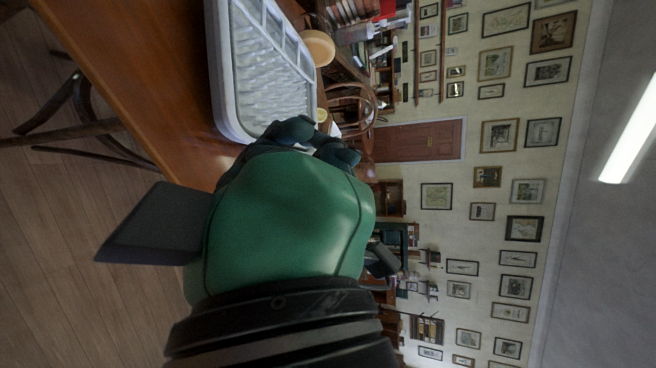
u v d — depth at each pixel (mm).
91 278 688
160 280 884
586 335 2881
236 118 274
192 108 289
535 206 3330
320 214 58
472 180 3523
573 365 3112
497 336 4112
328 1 725
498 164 3341
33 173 583
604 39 2540
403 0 1466
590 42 2653
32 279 578
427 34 3154
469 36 3036
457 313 4258
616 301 2467
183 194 68
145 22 237
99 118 713
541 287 3614
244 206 62
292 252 54
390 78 3490
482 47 3022
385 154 3887
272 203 61
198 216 65
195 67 294
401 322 4542
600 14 2550
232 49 281
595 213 2713
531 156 3175
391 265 122
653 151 2079
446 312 4332
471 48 3065
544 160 3137
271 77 388
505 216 3506
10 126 550
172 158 262
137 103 228
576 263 3024
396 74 3274
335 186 65
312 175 65
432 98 3394
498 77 3038
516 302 3821
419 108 3493
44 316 596
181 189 69
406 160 3785
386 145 3830
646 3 2114
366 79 1646
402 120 3627
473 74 3138
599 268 2672
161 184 65
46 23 175
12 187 551
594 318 2755
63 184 634
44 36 605
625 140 1373
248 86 341
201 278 54
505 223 3534
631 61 2260
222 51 254
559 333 3380
